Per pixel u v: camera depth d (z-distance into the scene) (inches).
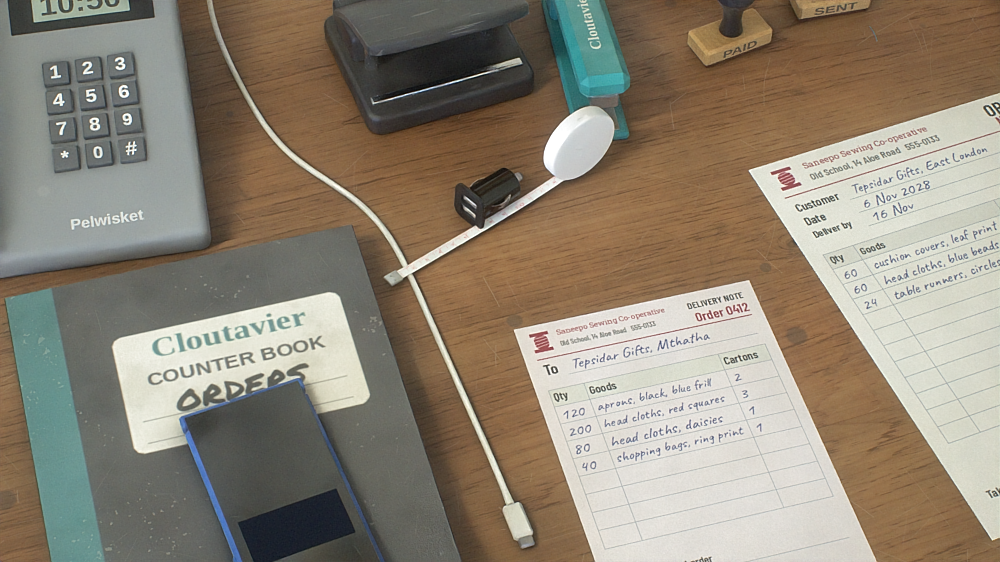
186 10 54.41
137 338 46.34
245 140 51.39
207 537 42.98
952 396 46.46
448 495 44.64
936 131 51.78
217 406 44.71
